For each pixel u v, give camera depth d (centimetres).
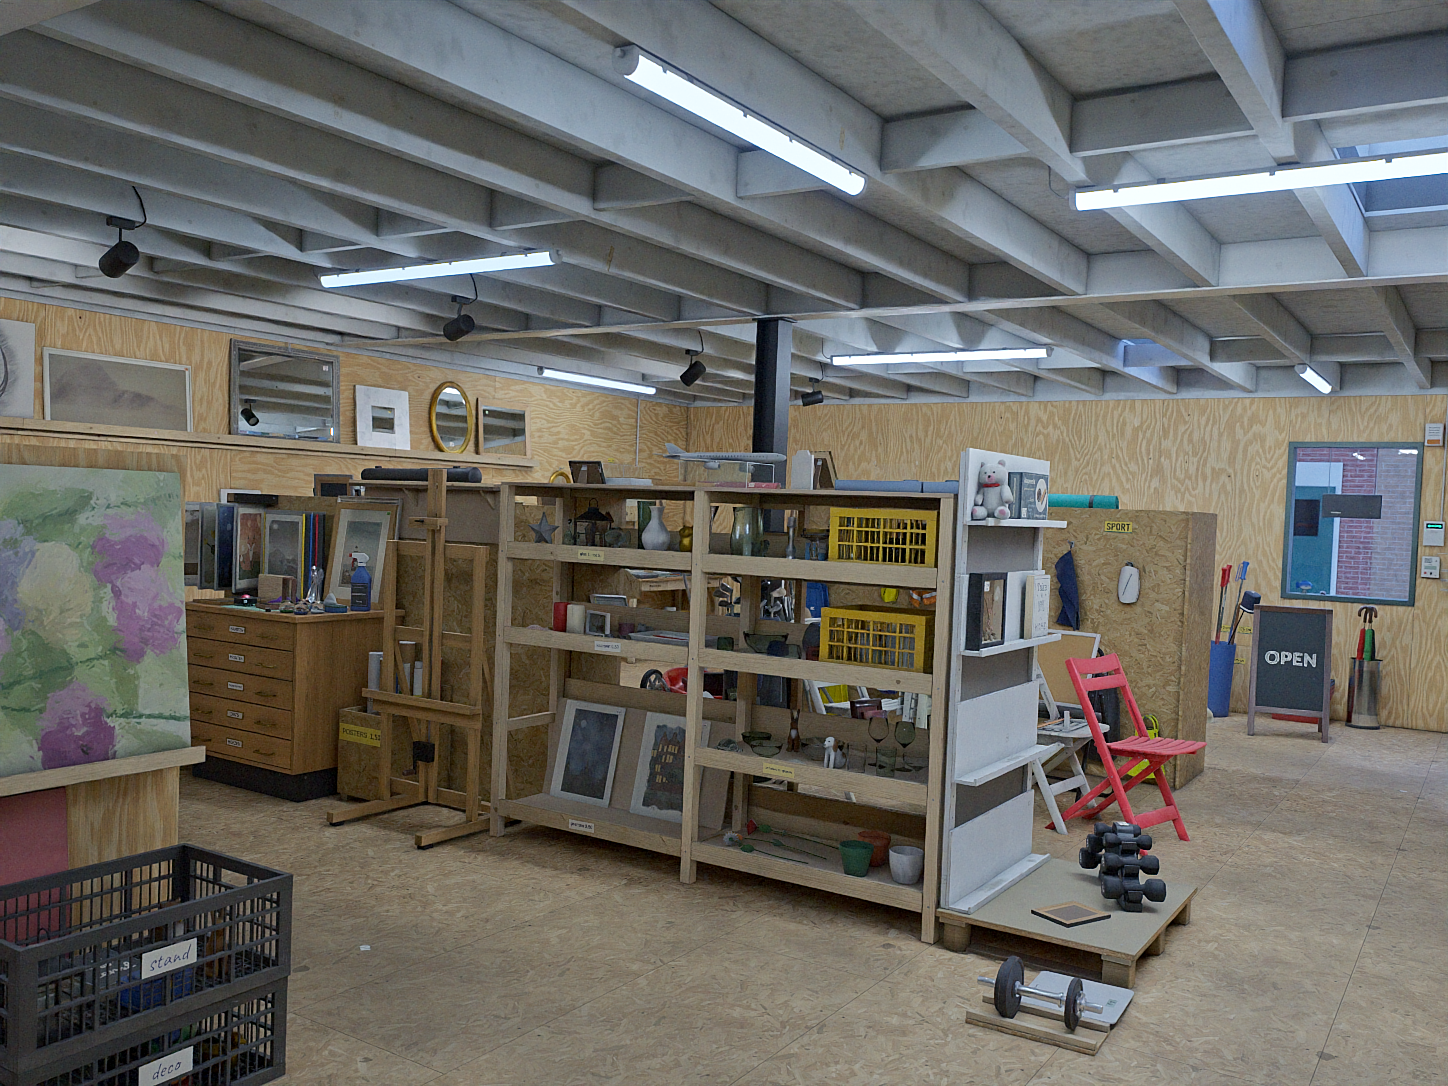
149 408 748.4
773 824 482.1
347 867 460.1
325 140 419.9
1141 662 665.0
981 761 416.8
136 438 743.6
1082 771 586.6
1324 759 755.7
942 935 410.6
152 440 752.4
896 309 618.6
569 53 341.0
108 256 480.2
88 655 276.8
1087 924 389.8
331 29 279.3
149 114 366.4
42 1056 226.0
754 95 322.4
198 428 780.5
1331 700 915.2
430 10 303.8
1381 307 569.4
